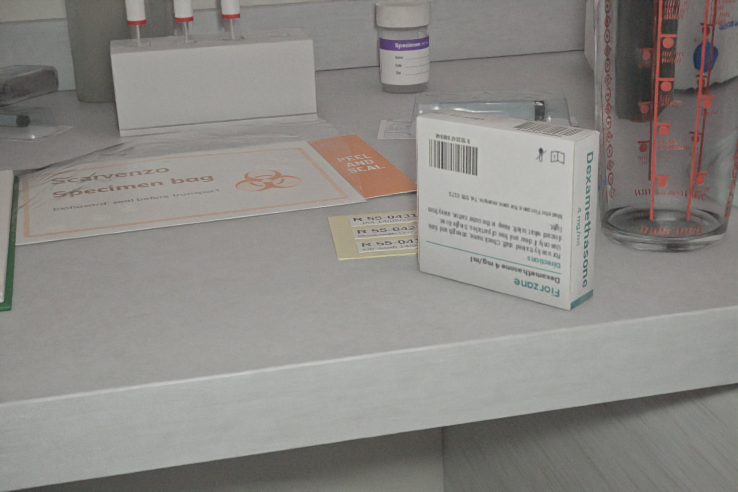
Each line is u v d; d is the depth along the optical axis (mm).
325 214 606
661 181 516
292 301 493
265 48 787
